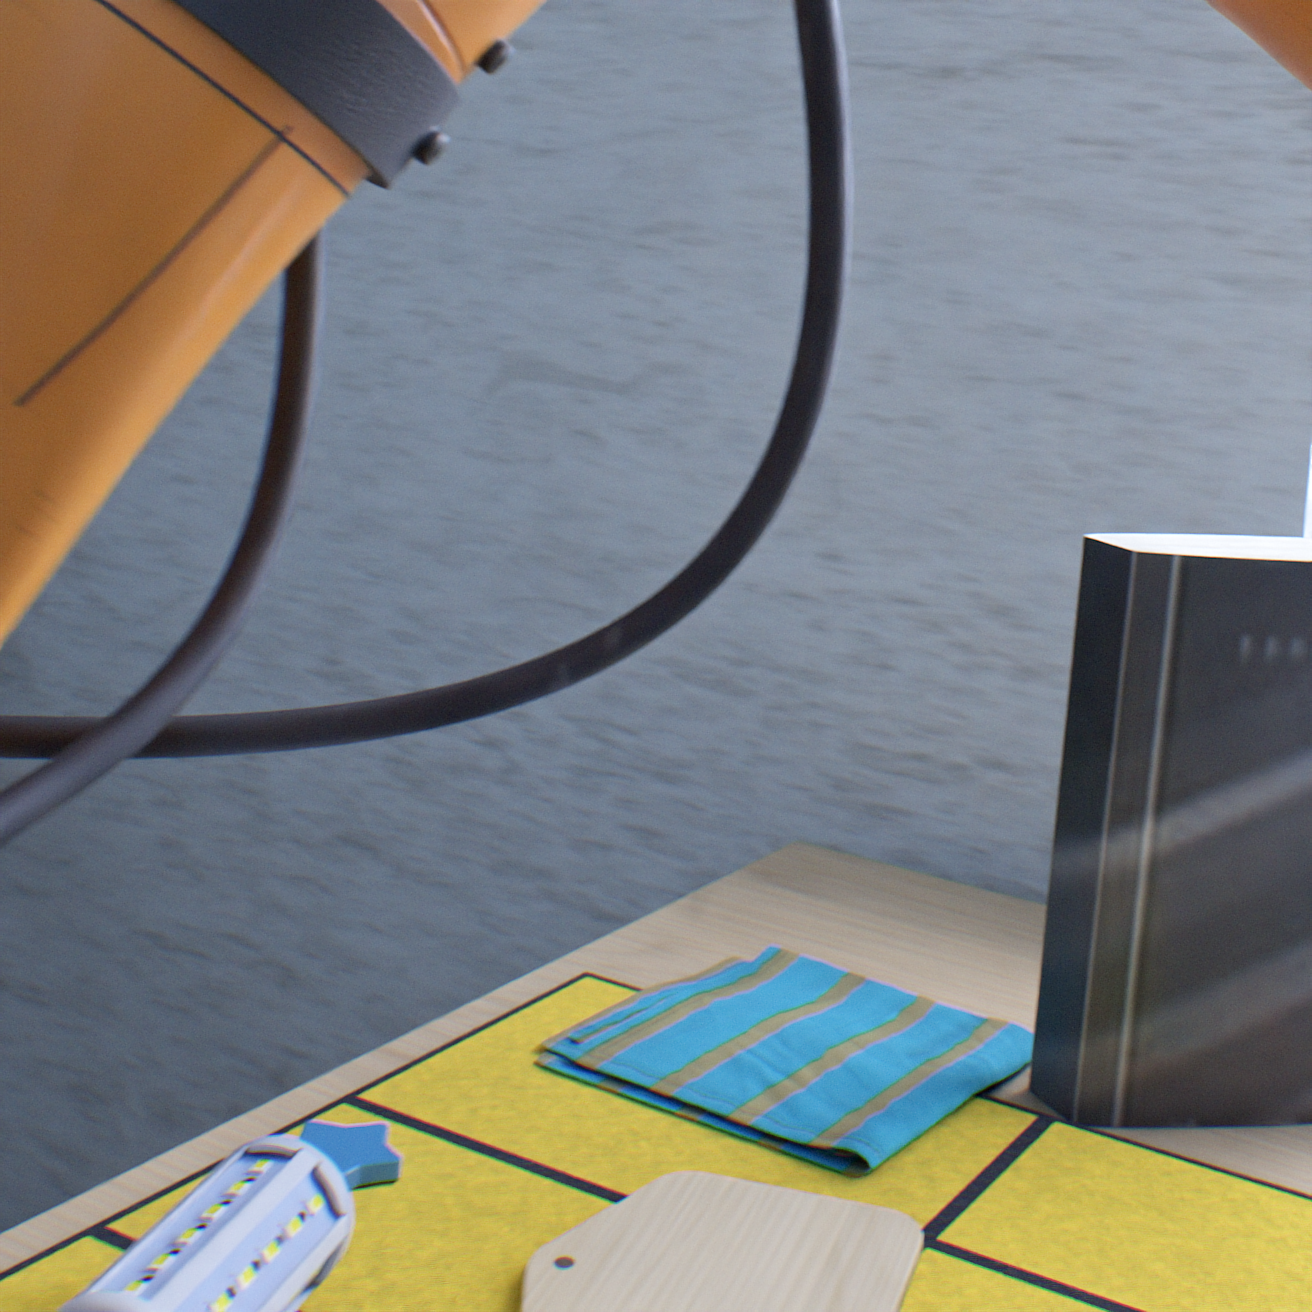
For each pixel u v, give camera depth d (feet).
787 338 2.892
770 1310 1.512
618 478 3.010
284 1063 3.237
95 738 1.037
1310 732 1.974
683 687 2.938
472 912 3.086
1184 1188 1.804
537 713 3.052
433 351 3.181
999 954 2.373
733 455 2.921
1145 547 1.957
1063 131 2.716
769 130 2.925
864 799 2.795
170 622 3.403
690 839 2.918
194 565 3.386
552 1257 1.559
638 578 2.984
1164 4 2.661
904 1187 1.758
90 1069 3.429
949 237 2.784
